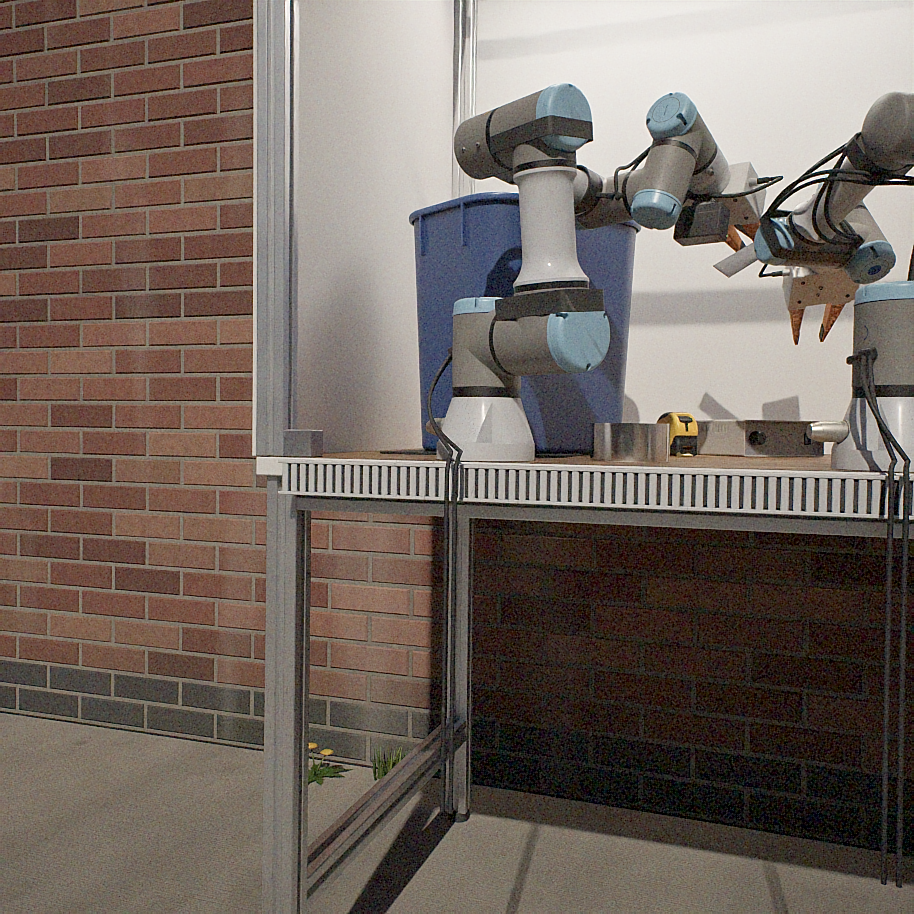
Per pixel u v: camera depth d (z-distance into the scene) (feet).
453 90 6.385
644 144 6.107
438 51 6.086
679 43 6.021
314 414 4.502
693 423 4.964
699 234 4.132
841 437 3.373
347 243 4.818
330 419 4.672
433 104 6.017
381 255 5.252
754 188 4.211
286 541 3.986
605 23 6.169
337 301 4.719
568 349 3.394
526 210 3.484
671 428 4.964
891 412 3.261
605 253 4.773
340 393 4.777
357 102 4.900
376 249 5.182
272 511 4.004
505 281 4.399
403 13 5.490
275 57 3.903
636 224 4.876
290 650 3.993
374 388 5.199
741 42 5.899
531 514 3.632
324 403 4.603
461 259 4.502
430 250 4.689
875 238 4.093
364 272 5.032
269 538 4.012
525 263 3.519
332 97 4.617
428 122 5.936
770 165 5.861
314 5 4.417
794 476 3.191
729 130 5.935
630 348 6.169
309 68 4.380
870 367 3.249
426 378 4.778
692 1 5.989
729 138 5.936
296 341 4.038
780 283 5.859
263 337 3.958
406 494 3.667
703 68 5.977
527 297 3.472
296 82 3.992
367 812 4.871
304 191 4.355
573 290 3.399
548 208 3.441
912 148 3.432
